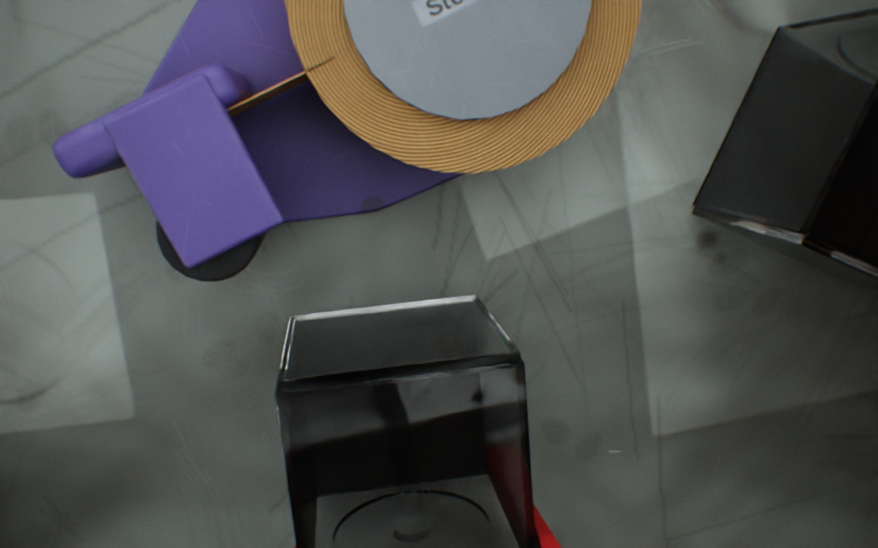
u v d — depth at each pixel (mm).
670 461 336
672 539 345
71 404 299
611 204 307
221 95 225
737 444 338
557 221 306
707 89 301
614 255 312
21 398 296
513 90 236
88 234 285
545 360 318
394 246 300
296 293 300
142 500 311
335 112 235
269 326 301
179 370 301
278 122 280
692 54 297
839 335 332
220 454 310
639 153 304
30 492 305
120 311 293
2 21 266
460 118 237
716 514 344
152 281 292
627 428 330
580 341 318
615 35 240
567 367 320
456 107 236
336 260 299
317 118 281
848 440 344
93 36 271
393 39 228
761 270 321
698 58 298
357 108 235
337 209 289
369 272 301
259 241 244
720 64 299
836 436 343
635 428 330
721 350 327
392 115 237
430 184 291
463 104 235
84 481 306
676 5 292
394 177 289
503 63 233
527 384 320
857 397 340
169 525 315
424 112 238
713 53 298
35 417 298
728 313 323
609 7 238
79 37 270
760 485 344
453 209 300
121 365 298
